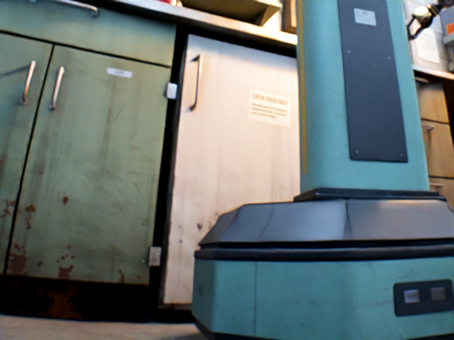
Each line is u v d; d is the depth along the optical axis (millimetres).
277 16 2349
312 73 782
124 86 1175
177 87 1327
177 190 1124
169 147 1255
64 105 1079
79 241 957
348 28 827
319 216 617
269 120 1343
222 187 1183
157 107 1192
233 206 1173
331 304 524
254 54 1426
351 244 559
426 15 1623
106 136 1095
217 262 628
